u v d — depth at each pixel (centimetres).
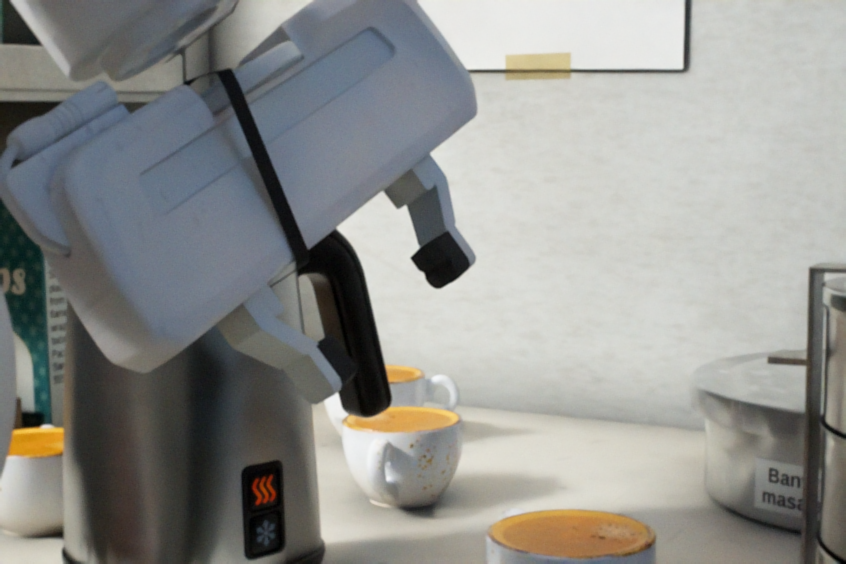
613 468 80.9
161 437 53.1
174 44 52.2
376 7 54.4
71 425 55.7
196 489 53.5
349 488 77.0
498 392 98.5
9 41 116.1
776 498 67.7
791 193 86.4
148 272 44.1
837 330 46.9
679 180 90.0
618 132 91.8
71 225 43.9
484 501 74.1
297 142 49.9
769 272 87.7
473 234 98.1
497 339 98.1
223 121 48.5
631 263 92.3
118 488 53.8
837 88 84.2
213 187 46.9
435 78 55.6
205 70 107.7
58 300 106.1
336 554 65.0
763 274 87.9
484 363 98.8
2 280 106.7
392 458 70.7
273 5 104.6
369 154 51.9
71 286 45.2
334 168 50.6
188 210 46.0
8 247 106.0
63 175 43.9
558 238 94.8
